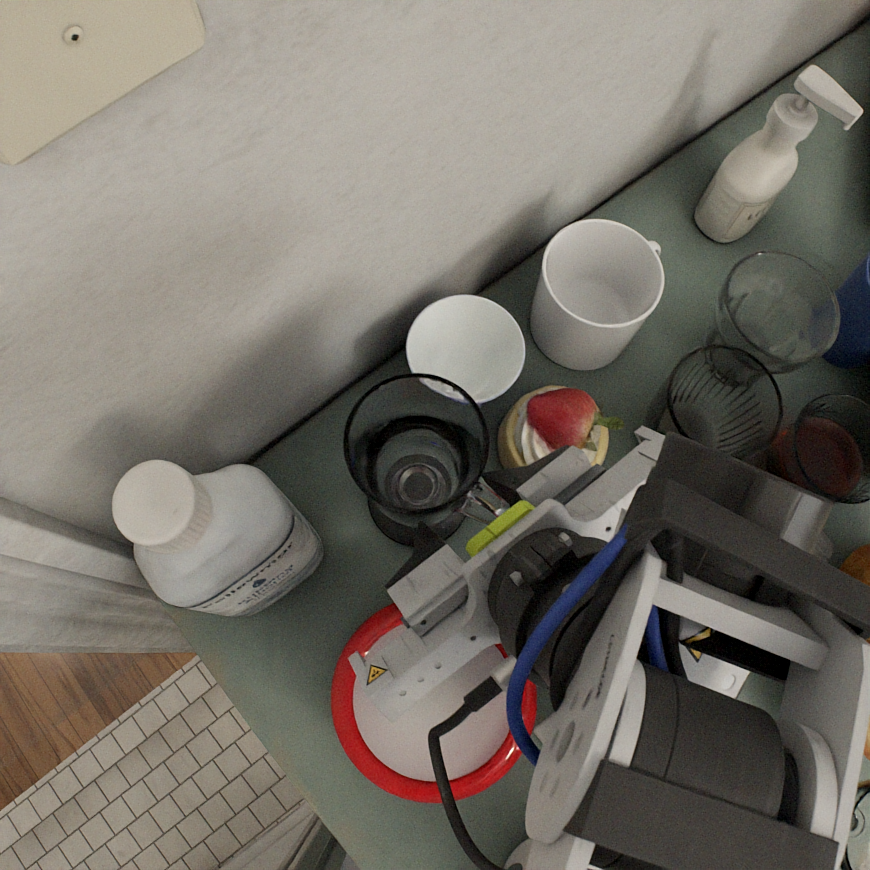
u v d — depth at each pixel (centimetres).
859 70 65.0
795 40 58.8
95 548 41.8
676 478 22.5
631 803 15.2
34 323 25.7
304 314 40.7
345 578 49.7
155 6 18.1
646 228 58.4
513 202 47.8
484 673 40.8
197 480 30.1
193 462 46.0
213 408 42.0
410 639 32.1
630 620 17.4
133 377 33.5
